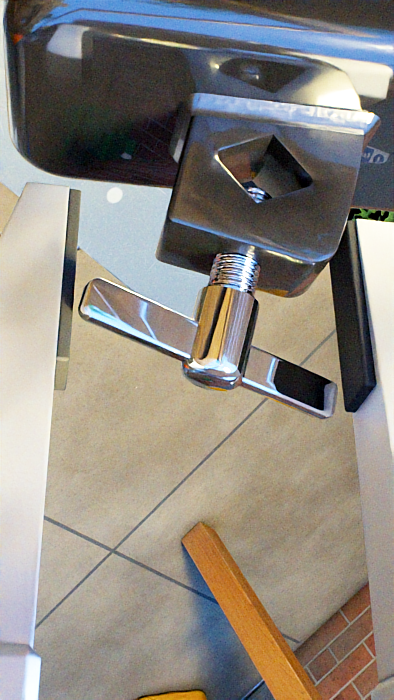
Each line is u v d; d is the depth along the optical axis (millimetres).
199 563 2478
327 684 3062
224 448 2425
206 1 130
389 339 140
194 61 135
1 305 130
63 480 2223
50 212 141
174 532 2527
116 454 2255
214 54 134
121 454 2263
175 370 2186
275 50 133
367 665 3012
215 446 2404
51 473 2191
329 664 3092
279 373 144
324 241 141
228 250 142
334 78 139
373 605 131
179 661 2901
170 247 146
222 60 135
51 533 2308
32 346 127
